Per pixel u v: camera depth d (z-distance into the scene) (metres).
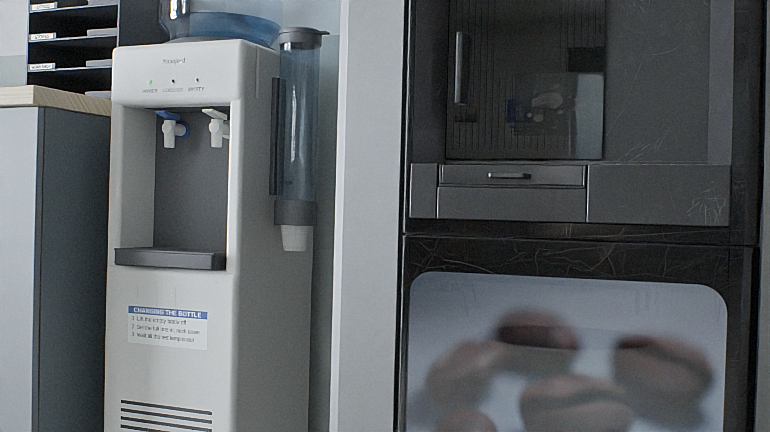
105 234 1.936
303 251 1.978
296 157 1.935
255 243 1.783
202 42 1.759
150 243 1.935
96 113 1.891
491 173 1.005
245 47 1.729
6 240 1.769
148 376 1.800
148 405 1.799
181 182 1.916
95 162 1.900
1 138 1.776
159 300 1.790
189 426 1.762
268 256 1.833
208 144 1.891
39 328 1.762
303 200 1.971
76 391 1.861
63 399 1.825
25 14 2.432
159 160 1.938
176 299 1.775
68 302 1.833
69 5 2.194
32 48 2.084
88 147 1.878
